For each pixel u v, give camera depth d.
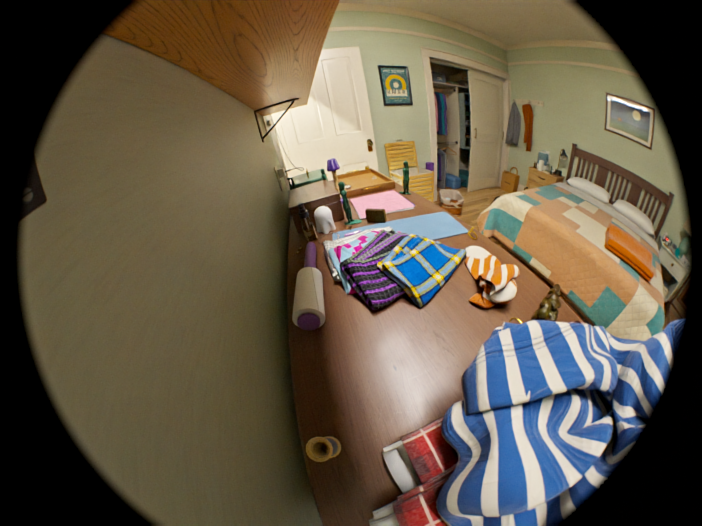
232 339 0.164
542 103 1.267
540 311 0.187
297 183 0.715
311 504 0.095
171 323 0.091
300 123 1.483
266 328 0.259
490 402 0.071
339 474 0.110
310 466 0.119
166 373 0.068
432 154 2.111
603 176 0.848
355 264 0.306
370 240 0.382
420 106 1.729
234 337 0.169
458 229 0.417
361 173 0.954
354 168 1.869
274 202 0.573
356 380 0.203
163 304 0.089
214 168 0.208
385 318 0.271
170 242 0.111
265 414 0.152
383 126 1.805
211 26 0.058
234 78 0.201
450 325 0.238
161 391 0.057
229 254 0.217
